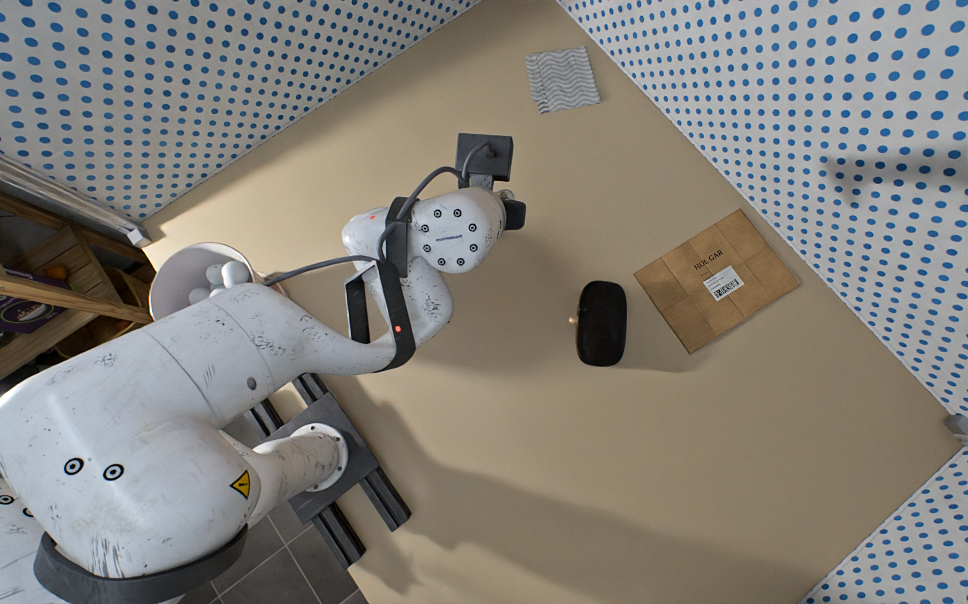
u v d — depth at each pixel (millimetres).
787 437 839
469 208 361
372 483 796
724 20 730
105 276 1380
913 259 718
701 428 843
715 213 929
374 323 888
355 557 766
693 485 823
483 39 1018
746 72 755
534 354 873
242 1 707
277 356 289
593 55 1008
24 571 228
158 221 935
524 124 974
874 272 791
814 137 728
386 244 375
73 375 222
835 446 835
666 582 791
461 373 867
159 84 730
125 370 231
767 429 842
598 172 950
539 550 803
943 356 782
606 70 1000
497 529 810
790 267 905
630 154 958
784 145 782
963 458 811
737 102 806
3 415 208
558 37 1018
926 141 602
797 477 824
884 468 826
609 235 921
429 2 945
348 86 993
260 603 1565
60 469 200
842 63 627
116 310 1323
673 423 845
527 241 920
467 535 809
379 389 862
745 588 788
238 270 731
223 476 228
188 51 717
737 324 882
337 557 766
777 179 838
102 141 747
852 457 831
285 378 304
